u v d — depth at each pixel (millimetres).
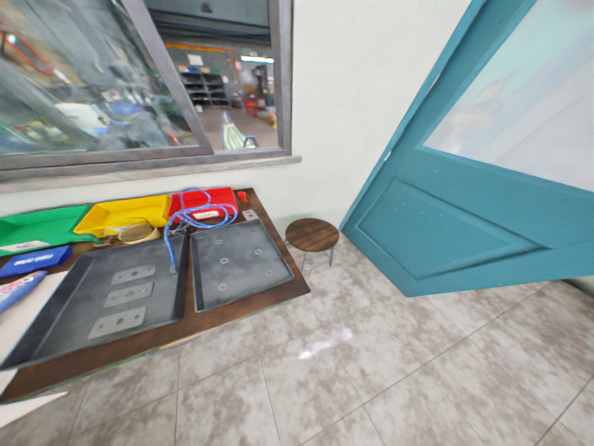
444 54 464
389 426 649
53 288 317
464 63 464
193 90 8820
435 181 646
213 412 663
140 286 321
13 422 629
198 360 787
